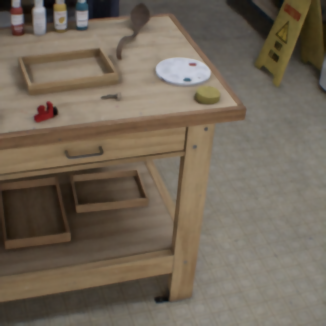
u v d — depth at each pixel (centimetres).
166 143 188.2
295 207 282.0
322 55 372.8
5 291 203.8
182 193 201.9
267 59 381.2
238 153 313.6
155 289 237.2
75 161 181.9
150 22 228.3
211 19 447.4
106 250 217.6
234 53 404.7
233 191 288.8
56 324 220.0
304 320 228.3
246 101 355.7
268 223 272.1
